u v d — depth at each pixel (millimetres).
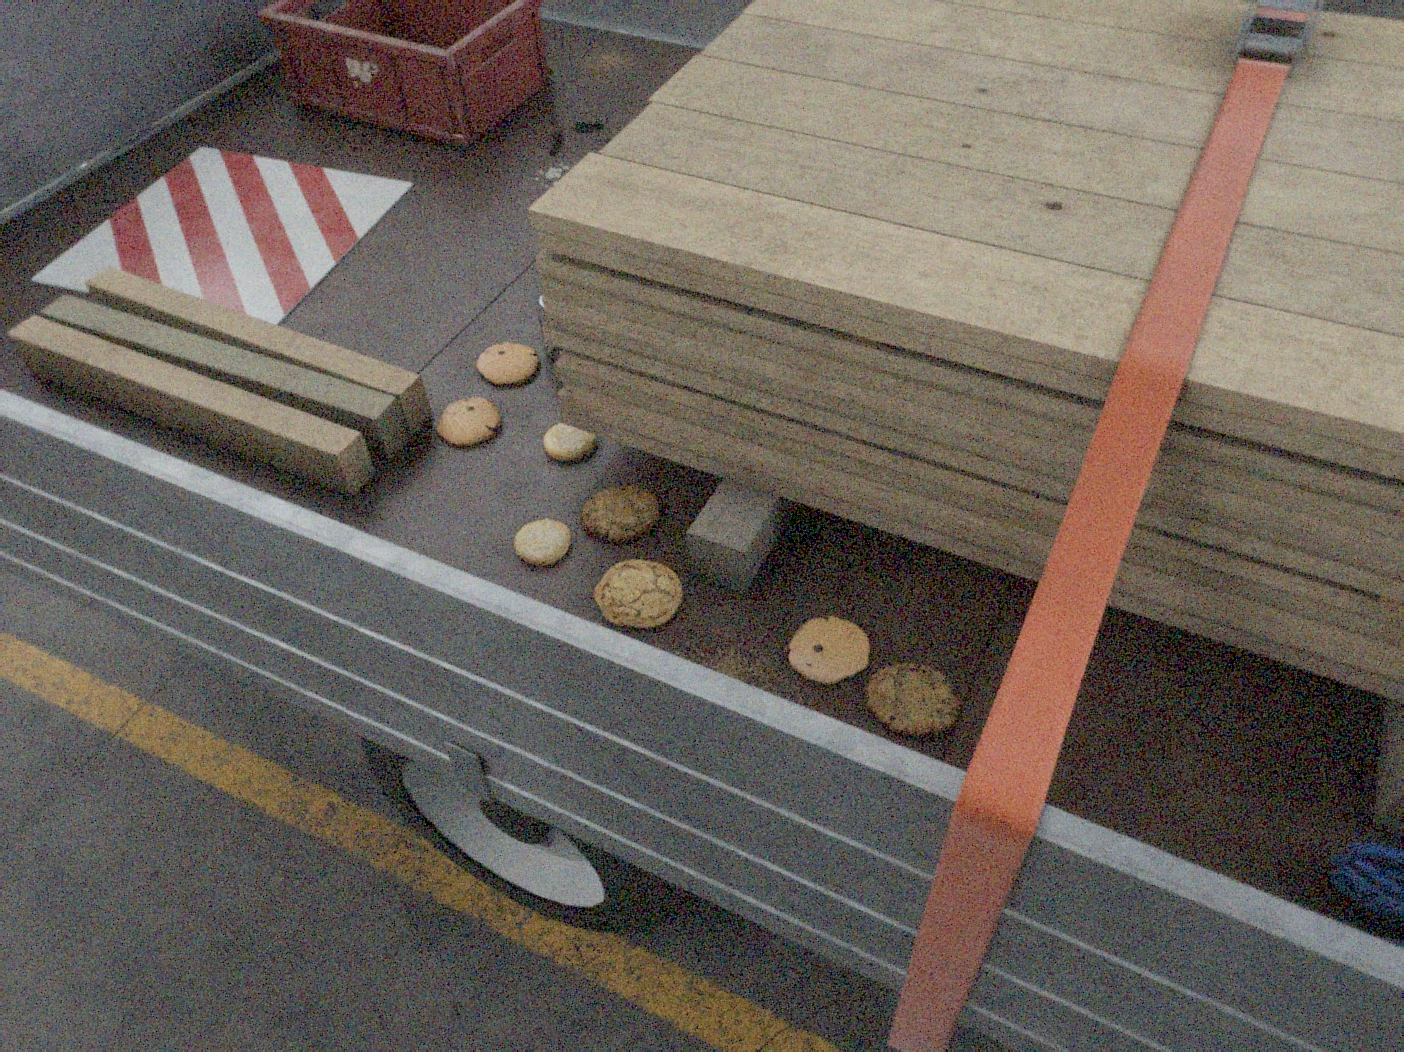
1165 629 1163
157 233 1745
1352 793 1030
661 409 1214
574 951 1610
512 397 1455
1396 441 851
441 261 1678
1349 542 924
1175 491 968
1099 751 1066
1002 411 995
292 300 1613
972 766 723
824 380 1069
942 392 1012
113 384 1424
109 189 1847
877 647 1158
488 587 845
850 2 1416
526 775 1031
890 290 991
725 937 1617
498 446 1390
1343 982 650
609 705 853
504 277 1644
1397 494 880
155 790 1817
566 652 820
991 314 962
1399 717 1036
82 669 1989
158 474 943
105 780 1833
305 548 906
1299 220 1043
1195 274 986
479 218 1758
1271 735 1073
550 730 937
